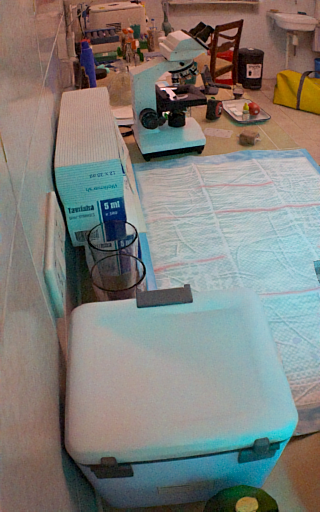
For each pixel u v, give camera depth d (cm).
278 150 130.7
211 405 42.8
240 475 46.7
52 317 52.2
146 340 49.8
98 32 247.2
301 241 95.3
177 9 390.5
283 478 55.5
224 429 40.4
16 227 39.4
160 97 121.6
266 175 117.6
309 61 446.6
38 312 43.9
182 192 113.2
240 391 43.9
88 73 177.7
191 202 109.5
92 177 72.7
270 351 47.2
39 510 26.5
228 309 52.7
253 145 133.5
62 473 38.3
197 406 42.8
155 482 45.1
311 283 85.4
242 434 39.8
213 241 97.1
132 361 47.6
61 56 122.3
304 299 82.1
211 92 169.2
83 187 73.6
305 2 397.5
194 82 179.9
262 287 85.5
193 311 52.8
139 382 45.5
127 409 43.0
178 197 111.4
